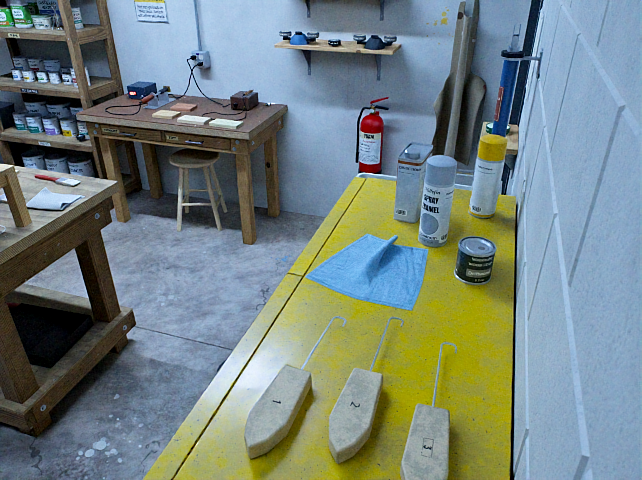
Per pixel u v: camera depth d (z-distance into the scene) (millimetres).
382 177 2251
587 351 414
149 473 688
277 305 1003
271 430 710
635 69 411
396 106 3208
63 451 2046
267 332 938
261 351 887
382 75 3144
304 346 897
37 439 2095
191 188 4030
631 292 330
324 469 689
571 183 615
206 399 799
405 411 774
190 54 3485
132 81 3733
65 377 2147
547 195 812
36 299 2578
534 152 1149
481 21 2834
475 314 973
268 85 3413
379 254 1112
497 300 1010
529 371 697
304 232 3567
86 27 3468
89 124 3315
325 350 889
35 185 2167
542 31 1533
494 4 2775
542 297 691
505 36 2831
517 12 2759
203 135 3080
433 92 3096
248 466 694
